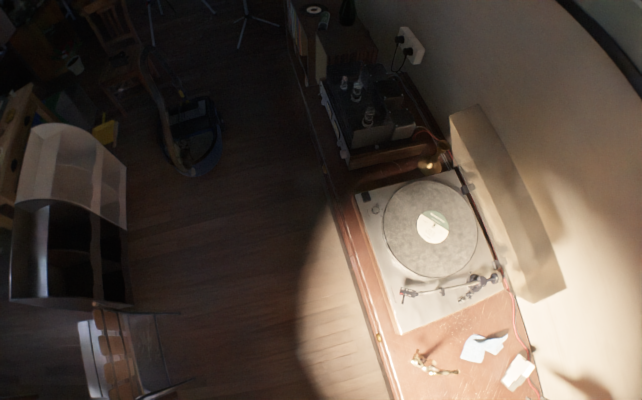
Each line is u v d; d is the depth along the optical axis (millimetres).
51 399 1154
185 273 1621
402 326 716
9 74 1568
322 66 1256
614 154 415
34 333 1321
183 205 1786
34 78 1975
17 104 1194
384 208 840
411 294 704
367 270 841
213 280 1619
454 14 768
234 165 1913
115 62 1642
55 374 1239
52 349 1306
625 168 395
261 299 1597
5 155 1049
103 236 1620
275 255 1699
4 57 1447
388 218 802
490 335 773
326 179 1238
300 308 1590
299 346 1507
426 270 750
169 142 1250
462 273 776
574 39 419
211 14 2627
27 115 1290
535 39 523
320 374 1451
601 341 486
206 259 1664
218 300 1576
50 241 1184
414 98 1106
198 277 1619
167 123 1206
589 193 503
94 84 2218
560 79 499
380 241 802
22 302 836
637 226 384
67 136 1332
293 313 1577
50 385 1197
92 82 2230
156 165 1889
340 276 1672
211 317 1535
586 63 415
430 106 1112
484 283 713
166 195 1806
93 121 2012
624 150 388
